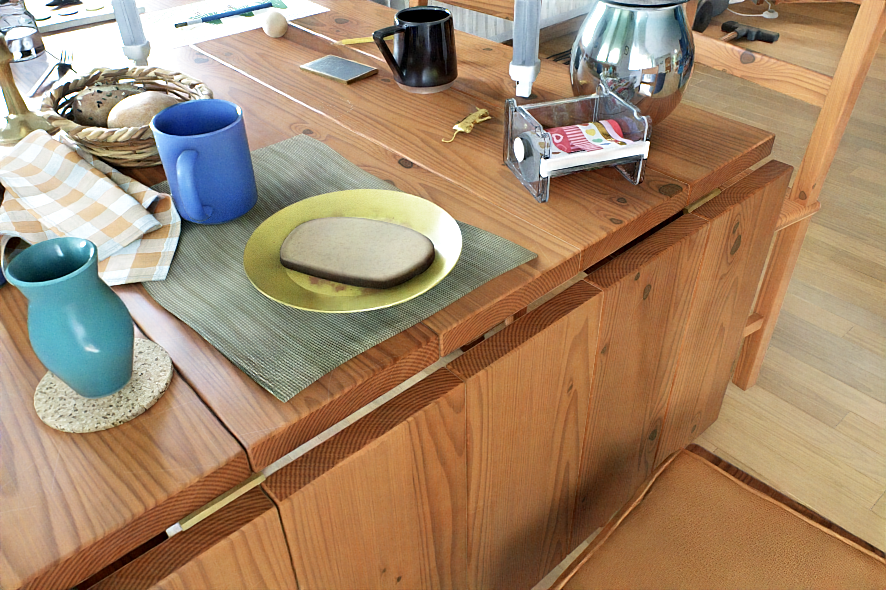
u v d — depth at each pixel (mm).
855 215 2049
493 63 1017
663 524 731
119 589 430
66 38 1161
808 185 1224
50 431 491
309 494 491
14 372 539
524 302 620
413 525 606
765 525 730
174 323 579
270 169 777
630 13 735
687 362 874
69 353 465
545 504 778
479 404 588
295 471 496
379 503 555
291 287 593
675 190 723
